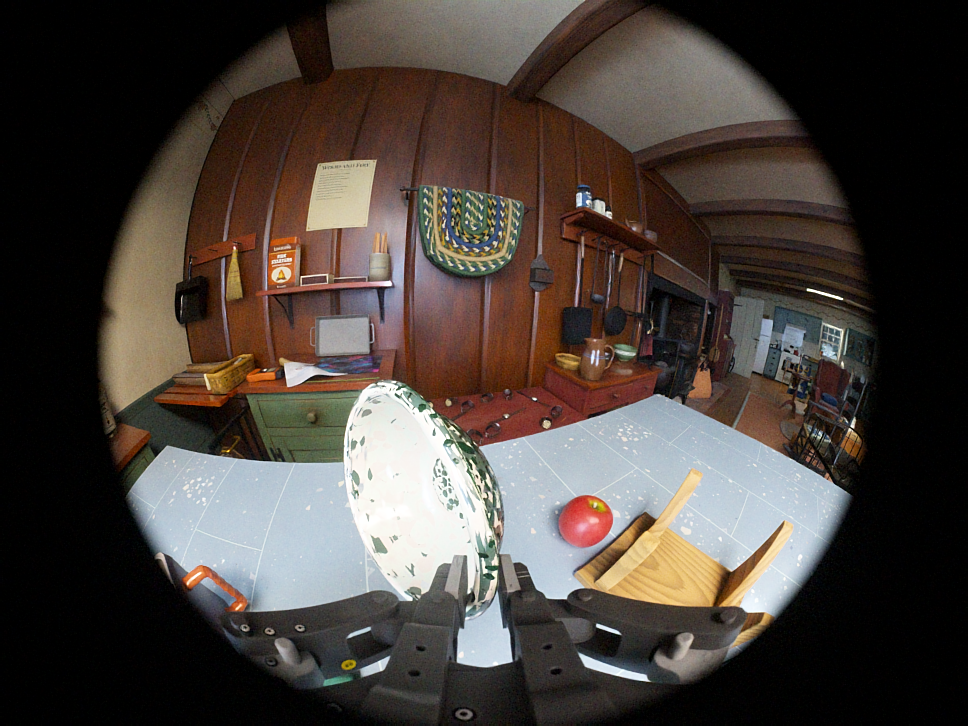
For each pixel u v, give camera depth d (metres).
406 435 0.165
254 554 0.096
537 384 1.362
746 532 0.113
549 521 0.248
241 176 0.411
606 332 1.433
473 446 0.105
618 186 1.210
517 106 0.810
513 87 0.685
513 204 0.895
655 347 2.141
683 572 0.110
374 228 0.814
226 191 0.393
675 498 0.164
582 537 0.184
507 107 0.798
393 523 0.141
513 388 1.303
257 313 0.683
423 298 0.986
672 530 0.187
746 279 3.205
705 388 2.312
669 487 0.270
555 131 0.937
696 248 1.850
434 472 0.162
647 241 1.171
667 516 0.160
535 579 0.164
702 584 0.080
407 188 0.743
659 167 1.234
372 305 0.907
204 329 0.536
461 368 1.148
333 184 0.667
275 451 0.531
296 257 0.628
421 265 0.941
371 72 0.449
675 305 2.635
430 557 0.119
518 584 0.054
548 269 1.100
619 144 1.114
